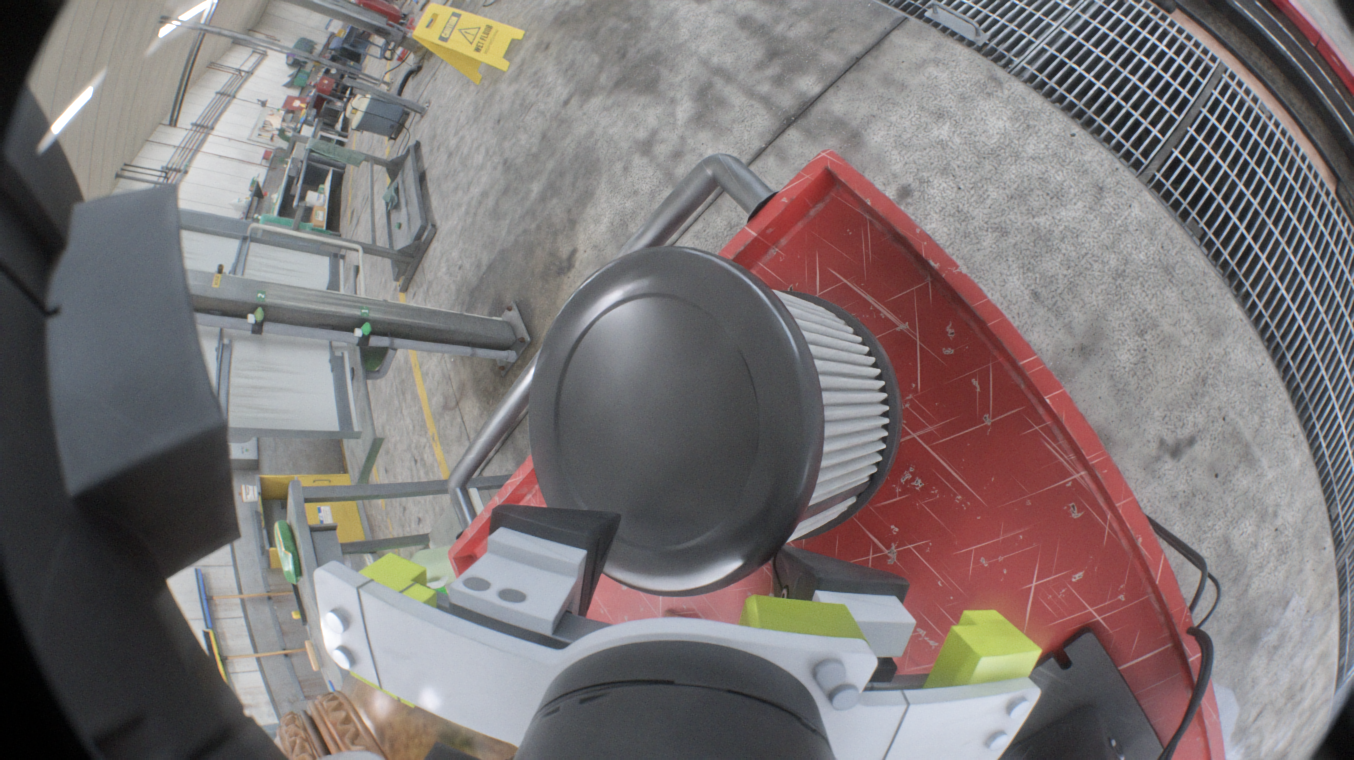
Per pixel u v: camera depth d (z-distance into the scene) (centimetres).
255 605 183.1
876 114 99.9
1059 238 75.4
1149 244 62.8
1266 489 39.3
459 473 48.5
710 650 6.4
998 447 22.2
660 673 5.6
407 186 260.9
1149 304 63.1
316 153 196.0
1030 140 78.5
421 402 218.8
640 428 16.3
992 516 21.9
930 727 6.6
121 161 167.5
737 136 122.3
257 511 206.9
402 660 6.6
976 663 7.1
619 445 16.8
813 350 15.8
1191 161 84.0
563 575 9.4
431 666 6.6
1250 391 45.6
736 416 14.3
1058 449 20.2
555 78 180.2
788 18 115.6
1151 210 62.0
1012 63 85.1
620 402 17.0
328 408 99.4
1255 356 45.1
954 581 22.5
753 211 29.3
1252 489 42.2
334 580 6.6
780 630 7.2
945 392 24.3
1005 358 22.2
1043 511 20.2
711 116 128.1
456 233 212.6
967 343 23.8
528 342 164.3
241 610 170.7
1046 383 18.9
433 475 206.4
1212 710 7.7
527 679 6.6
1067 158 73.5
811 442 12.6
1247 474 43.9
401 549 234.5
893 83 97.4
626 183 144.7
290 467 277.3
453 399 196.8
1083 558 18.3
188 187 285.4
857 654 6.6
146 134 215.2
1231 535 44.1
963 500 23.0
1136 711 12.5
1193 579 48.4
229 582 175.4
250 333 88.6
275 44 260.1
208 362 72.5
